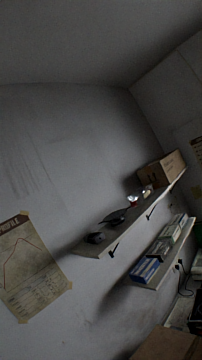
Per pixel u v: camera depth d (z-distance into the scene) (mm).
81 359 506
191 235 1471
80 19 559
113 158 1089
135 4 543
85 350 542
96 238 632
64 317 572
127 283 793
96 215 869
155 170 1034
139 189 1155
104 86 1327
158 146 1550
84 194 865
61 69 890
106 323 670
